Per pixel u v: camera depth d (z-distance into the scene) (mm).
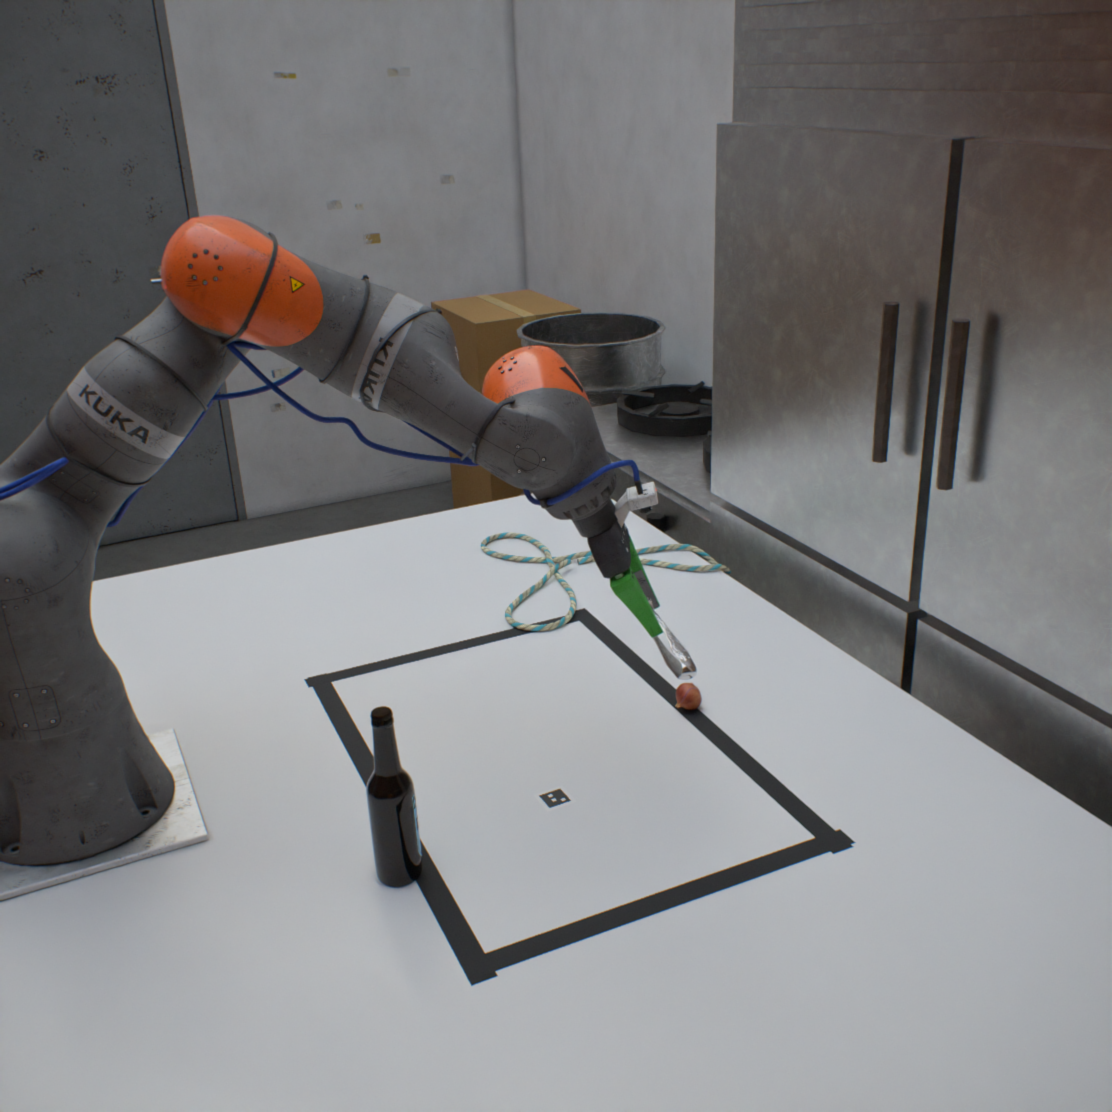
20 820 1422
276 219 4430
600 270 4321
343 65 4344
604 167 4132
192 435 4576
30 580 1303
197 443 4595
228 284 1254
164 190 4228
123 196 4176
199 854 1453
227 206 4338
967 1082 1098
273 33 4204
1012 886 1345
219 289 1255
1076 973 1219
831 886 1355
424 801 1537
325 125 4390
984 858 1392
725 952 1264
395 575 2206
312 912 1347
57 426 1330
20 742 1398
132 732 1492
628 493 1449
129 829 1466
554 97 4370
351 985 1239
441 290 4812
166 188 4228
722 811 1494
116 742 1460
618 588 1433
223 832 1492
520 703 1758
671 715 1711
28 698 1368
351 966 1265
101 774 1442
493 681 1822
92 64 3995
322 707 1769
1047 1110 1068
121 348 1332
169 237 4289
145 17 4015
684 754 1616
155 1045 1175
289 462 4784
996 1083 1096
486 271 4869
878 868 1382
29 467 1371
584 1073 1123
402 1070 1134
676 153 3691
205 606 2112
